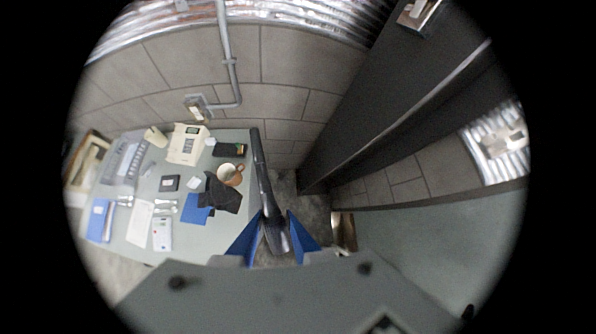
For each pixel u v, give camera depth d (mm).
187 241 309
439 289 202
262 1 135
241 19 165
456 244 213
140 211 283
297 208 1140
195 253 300
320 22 189
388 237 577
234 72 291
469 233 178
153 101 291
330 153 542
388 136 468
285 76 348
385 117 233
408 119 345
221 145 500
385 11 133
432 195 307
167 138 445
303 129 654
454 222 244
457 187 216
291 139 745
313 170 793
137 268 462
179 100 338
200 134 437
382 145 555
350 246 955
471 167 174
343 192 997
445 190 258
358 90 316
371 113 277
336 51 265
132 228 241
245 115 505
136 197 297
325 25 196
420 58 116
